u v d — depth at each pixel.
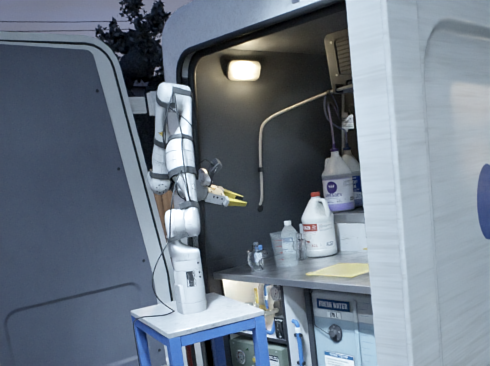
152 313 1.982
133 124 2.436
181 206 1.883
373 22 0.691
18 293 2.173
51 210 2.231
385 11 0.656
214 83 2.551
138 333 2.050
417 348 0.735
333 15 2.173
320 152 3.106
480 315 0.930
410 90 0.699
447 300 0.842
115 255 2.409
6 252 2.137
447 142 0.824
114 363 2.445
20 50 2.123
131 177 2.445
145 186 2.483
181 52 2.380
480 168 0.909
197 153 2.519
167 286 2.588
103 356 2.415
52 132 2.215
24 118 2.147
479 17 0.861
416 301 0.729
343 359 2.363
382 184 0.729
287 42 2.581
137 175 2.462
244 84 2.669
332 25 2.341
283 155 2.918
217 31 2.208
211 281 2.712
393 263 0.742
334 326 2.358
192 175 1.911
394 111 0.675
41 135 2.189
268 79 2.766
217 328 1.791
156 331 1.824
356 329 2.280
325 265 2.535
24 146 2.153
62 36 2.227
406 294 0.714
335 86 2.492
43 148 2.197
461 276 0.873
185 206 1.875
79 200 2.298
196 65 2.425
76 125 2.271
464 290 0.883
